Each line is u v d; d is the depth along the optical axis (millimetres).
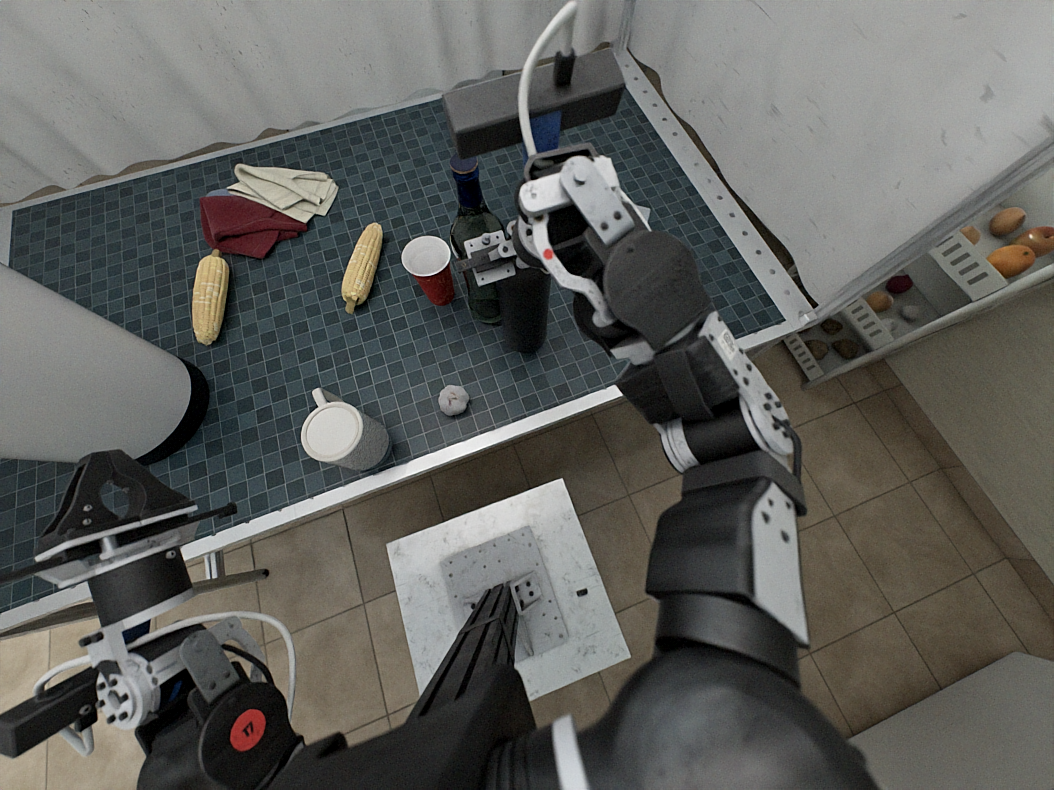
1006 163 413
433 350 656
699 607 184
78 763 1093
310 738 1110
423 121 836
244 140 814
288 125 824
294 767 204
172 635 309
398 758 171
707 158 1598
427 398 628
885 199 536
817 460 1367
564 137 819
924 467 1358
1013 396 1104
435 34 768
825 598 1224
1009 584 1235
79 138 722
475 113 237
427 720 199
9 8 565
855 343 1386
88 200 767
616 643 777
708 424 277
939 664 1164
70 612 719
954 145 451
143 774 290
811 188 633
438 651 774
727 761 130
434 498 1329
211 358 652
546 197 230
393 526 1299
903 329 1161
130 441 525
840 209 606
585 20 843
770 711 137
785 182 667
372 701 1139
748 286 696
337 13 695
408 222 746
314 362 649
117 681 276
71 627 1204
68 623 720
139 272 710
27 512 571
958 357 1196
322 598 1228
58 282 703
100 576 289
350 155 804
